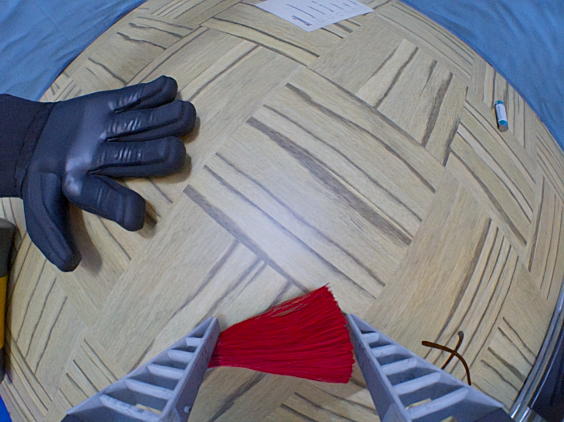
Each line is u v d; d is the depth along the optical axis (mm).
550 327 114
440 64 193
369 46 195
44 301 141
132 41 211
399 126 171
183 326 141
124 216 123
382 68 186
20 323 133
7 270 140
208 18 212
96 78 199
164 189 162
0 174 102
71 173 128
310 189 160
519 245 144
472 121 174
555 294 125
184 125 149
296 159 165
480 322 131
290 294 145
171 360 83
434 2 190
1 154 101
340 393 127
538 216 149
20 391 110
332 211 156
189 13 218
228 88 181
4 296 130
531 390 92
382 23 208
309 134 169
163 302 145
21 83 160
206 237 154
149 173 146
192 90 182
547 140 174
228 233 154
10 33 104
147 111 150
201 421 122
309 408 125
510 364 115
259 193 160
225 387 130
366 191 159
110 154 140
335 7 214
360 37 198
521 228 147
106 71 200
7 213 164
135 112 150
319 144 167
